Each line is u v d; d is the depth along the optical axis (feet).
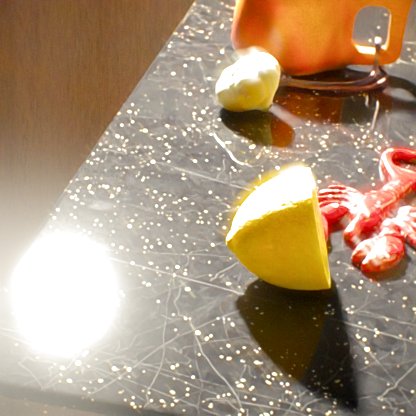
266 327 1.621
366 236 1.901
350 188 2.030
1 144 5.924
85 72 5.607
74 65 5.600
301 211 1.607
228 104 2.324
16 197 6.076
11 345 1.534
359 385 1.508
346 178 2.108
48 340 1.552
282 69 2.549
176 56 2.669
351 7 2.563
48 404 1.446
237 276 1.748
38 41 5.573
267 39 2.517
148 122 2.287
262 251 1.635
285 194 1.632
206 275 1.744
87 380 1.474
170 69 2.584
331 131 2.314
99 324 1.597
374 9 3.153
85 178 2.028
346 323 1.647
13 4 5.498
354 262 1.813
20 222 6.155
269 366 1.533
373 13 3.116
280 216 1.617
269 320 1.639
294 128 2.314
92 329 1.584
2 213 6.149
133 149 2.159
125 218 1.898
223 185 2.042
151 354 1.539
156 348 1.553
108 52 5.525
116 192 1.985
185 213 1.930
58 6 5.455
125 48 5.496
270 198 1.642
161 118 2.312
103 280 1.708
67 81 5.653
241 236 1.663
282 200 1.628
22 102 5.768
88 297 1.661
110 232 1.849
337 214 1.930
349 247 1.861
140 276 1.727
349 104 2.462
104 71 5.583
